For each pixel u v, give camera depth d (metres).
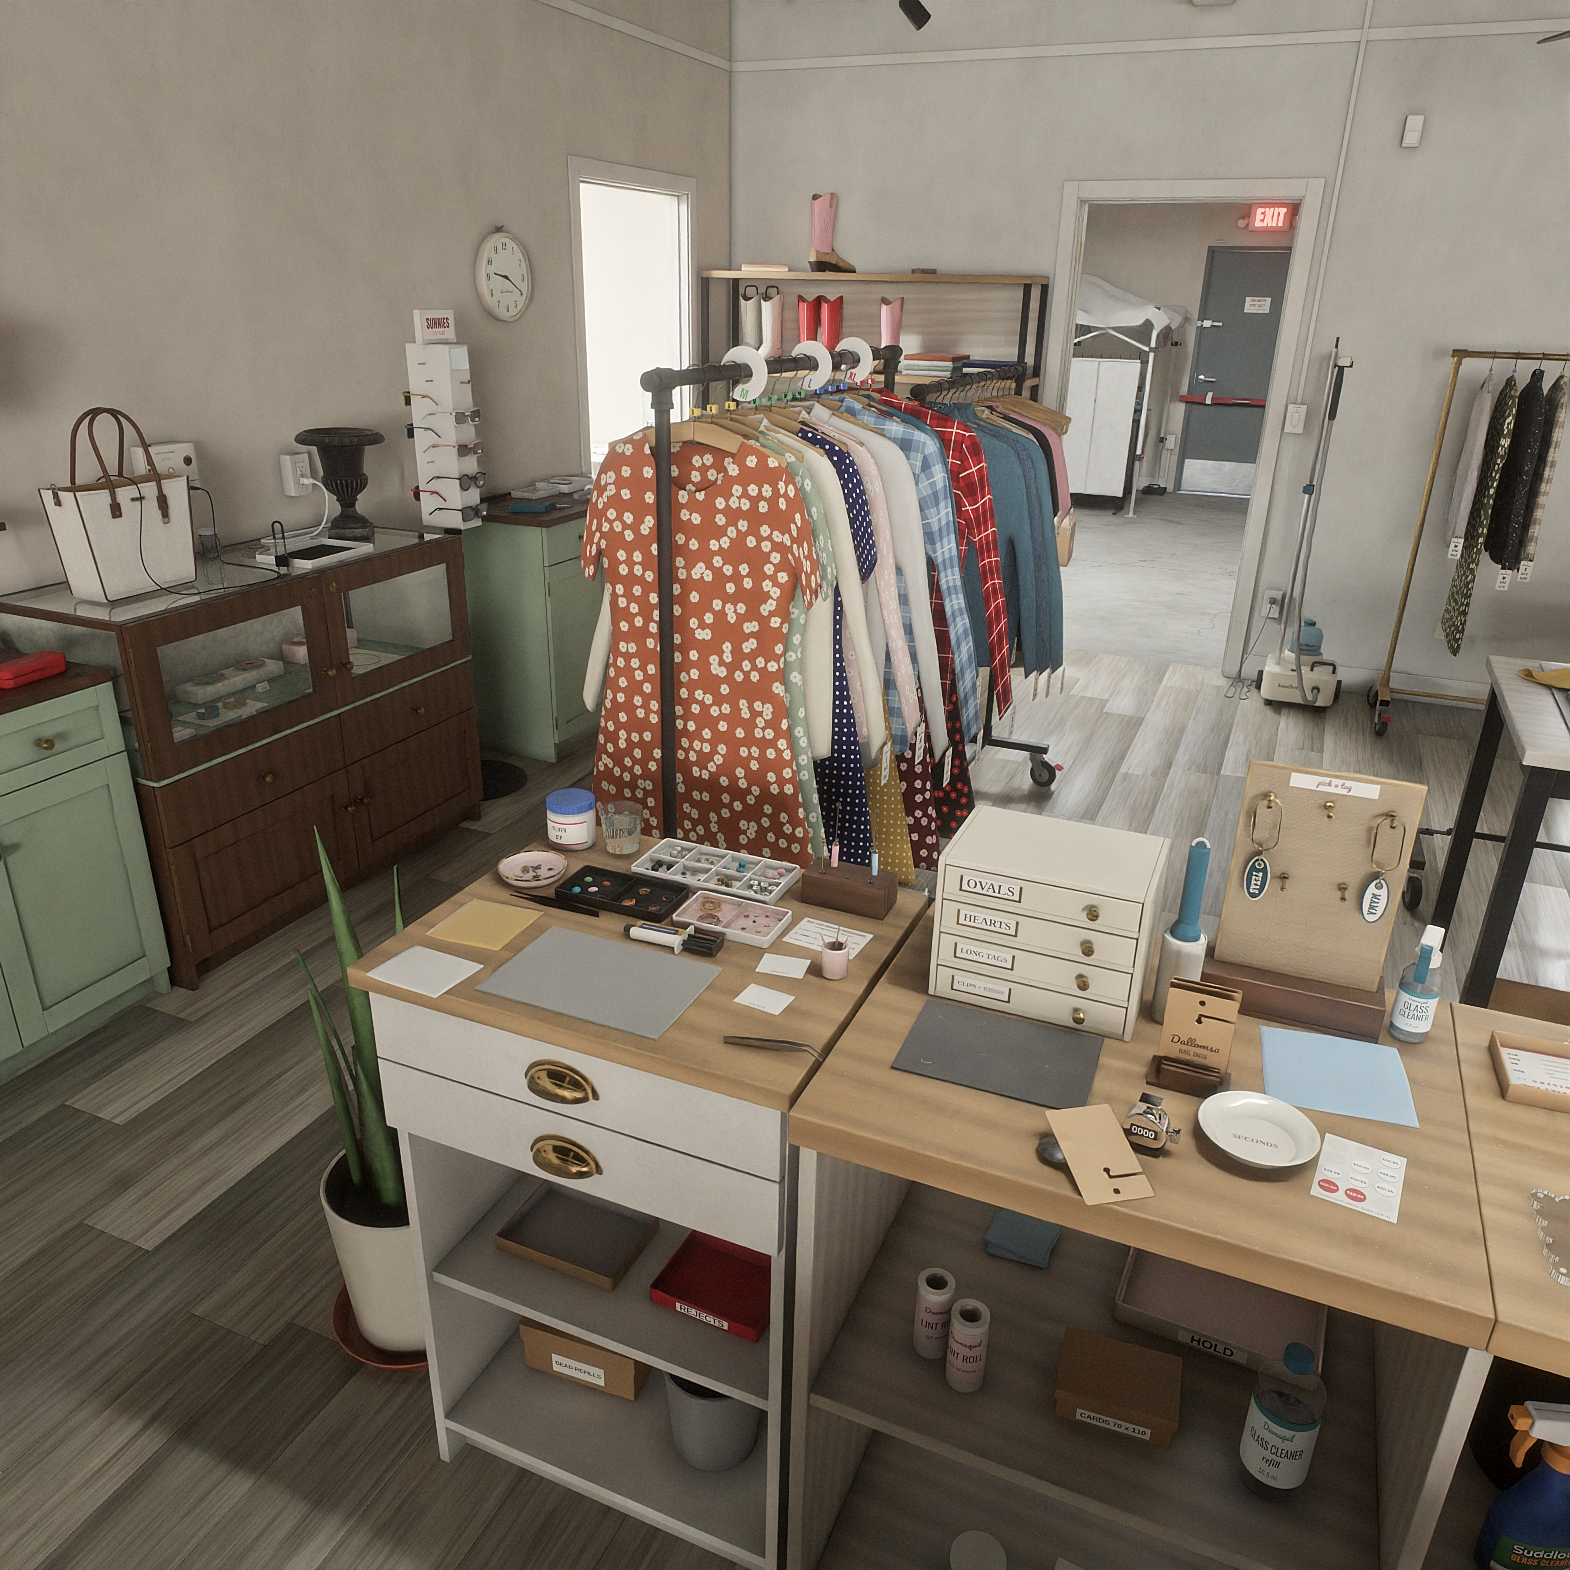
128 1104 2.642
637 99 5.029
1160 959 1.389
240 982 3.107
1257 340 10.452
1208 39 4.906
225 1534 1.745
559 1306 1.663
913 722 2.322
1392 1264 1.063
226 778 3.015
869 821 2.391
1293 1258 1.068
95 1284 2.171
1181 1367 1.387
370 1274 1.939
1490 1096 1.291
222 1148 2.515
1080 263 5.549
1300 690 5.123
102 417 3.074
